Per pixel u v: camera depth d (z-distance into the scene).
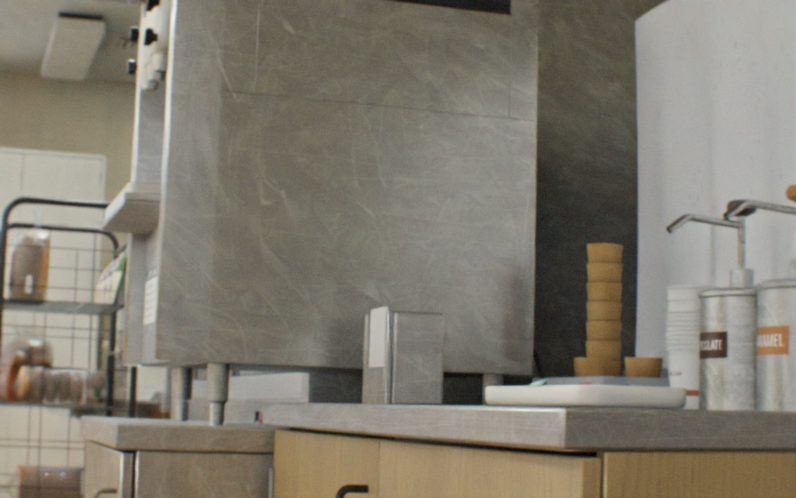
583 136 3.107
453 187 2.387
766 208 1.708
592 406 1.132
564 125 3.095
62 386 4.023
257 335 2.256
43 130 9.048
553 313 3.038
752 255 2.093
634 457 1.112
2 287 3.950
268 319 2.264
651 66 2.442
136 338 2.620
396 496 1.541
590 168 3.103
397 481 1.542
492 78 2.431
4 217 3.973
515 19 2.457
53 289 6.613
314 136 2.321
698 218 1.839
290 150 2.306
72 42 7.876
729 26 2.189
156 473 2.103
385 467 1.587
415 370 2.074
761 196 2.087
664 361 2.358
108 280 4.263
